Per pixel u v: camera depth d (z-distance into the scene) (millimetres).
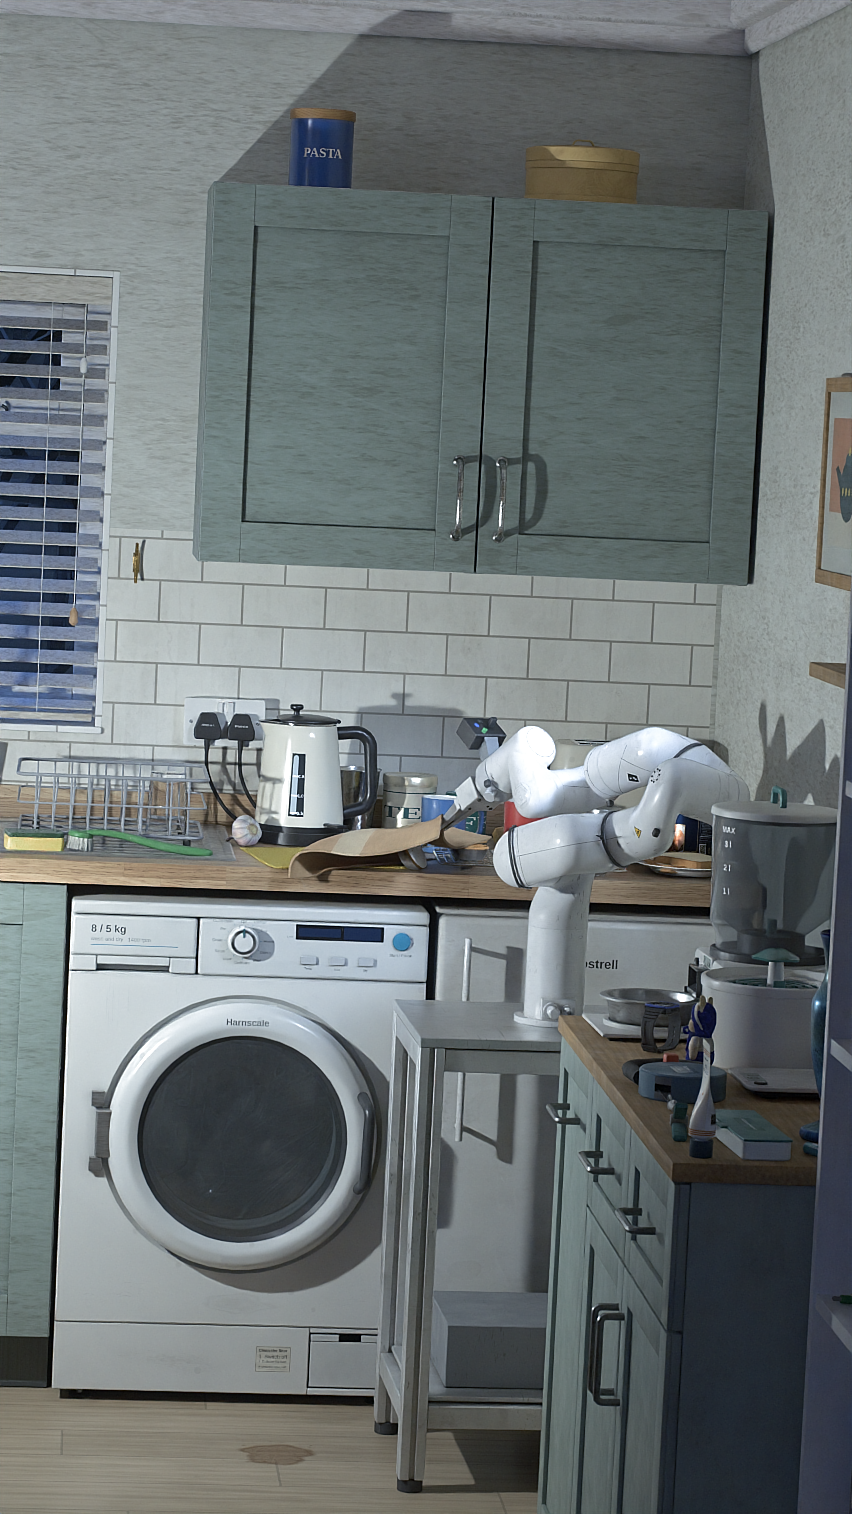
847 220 6061
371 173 6955
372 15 6908
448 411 6676
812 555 6234
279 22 6894
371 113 6945
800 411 6388
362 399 6669
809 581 6250
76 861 6401
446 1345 6091
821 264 6259
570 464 6711
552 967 6127
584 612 7063
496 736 6342
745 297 6703
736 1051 5145
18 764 6716
